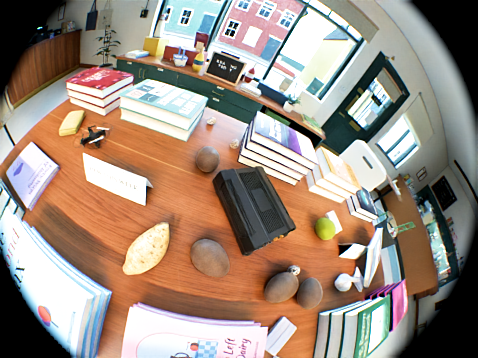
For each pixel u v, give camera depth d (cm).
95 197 22.6
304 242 36.6
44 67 66.7
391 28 67.9
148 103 33.3
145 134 37.8
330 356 12.0
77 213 18.8
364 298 29.1
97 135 28.3
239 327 16.7
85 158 20.7
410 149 209.3
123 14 104.5
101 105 32.4
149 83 39.8
